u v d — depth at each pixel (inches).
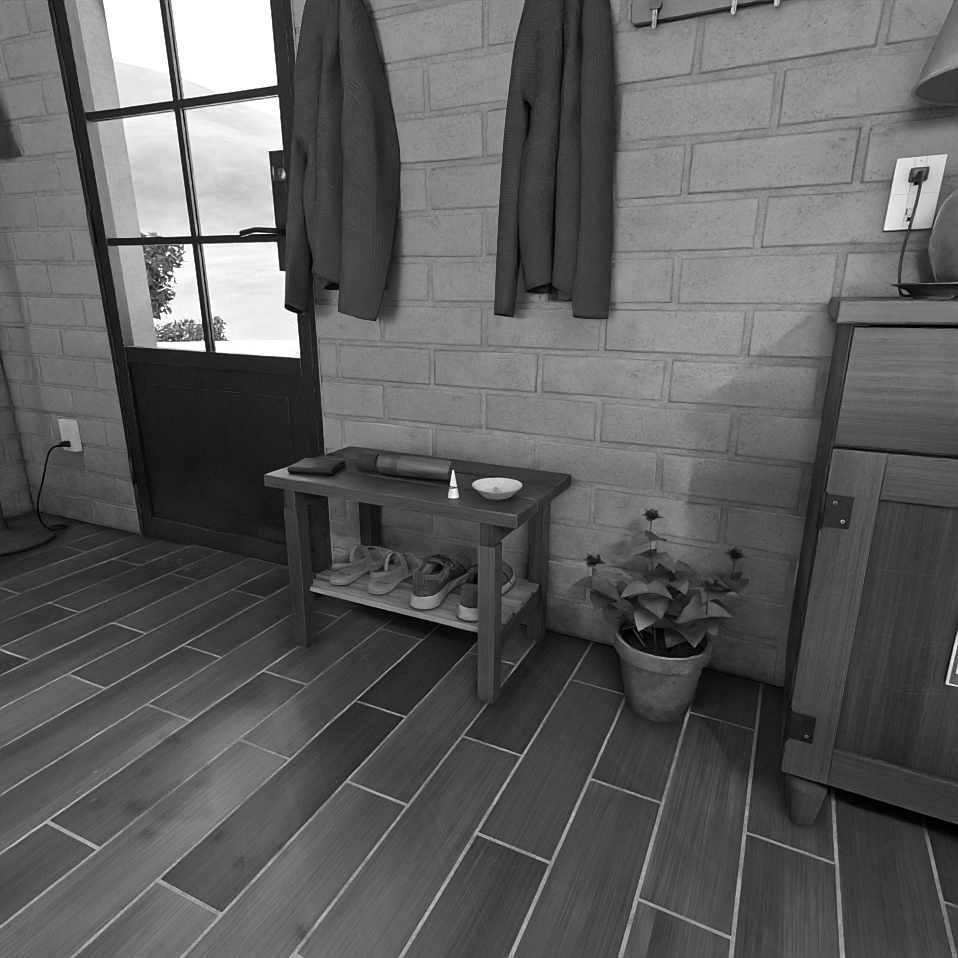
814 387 51.42
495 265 60.29
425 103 59.40
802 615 39.47
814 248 49.14
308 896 38.53
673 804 45.38
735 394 54.04
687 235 52.58
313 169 59.97
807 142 47.59
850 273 48.45
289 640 66.10
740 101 48.78
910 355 33.04
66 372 91.99
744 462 55.15
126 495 93.36
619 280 55.74
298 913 37.52
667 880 39.65
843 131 46.55
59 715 54.79
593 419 59.97
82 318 87.59
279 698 56.79
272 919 37.20
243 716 54.43
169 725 53.38
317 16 58.46
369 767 48.64
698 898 38.55
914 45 43.97
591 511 62.54
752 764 49.32
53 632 67.82
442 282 63.06
